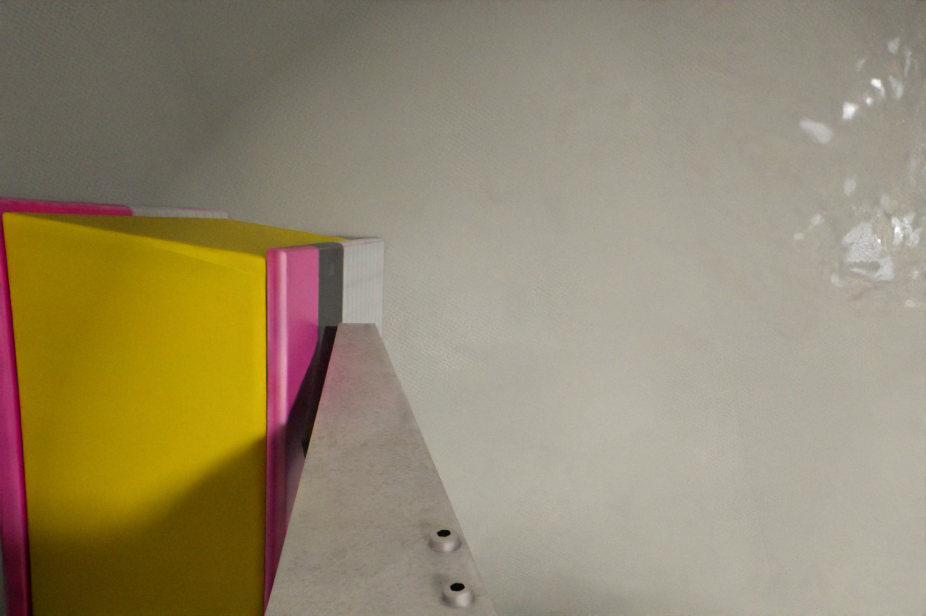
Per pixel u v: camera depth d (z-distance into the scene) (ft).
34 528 0.443
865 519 0.853
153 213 0.565
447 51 0.701
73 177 0.694
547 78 0.715
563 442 0.794
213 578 0.460
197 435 0.440
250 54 0.687
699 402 0.800
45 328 0.420
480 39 0.702
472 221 0.735
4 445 0.429
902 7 0.736
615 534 0.824
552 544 0.818
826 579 0.865
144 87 0.684
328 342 0.494
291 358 0.442
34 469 0.436
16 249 0.411
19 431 0.432
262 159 0.705
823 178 0.763
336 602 0.327
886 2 0.733
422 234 0.733
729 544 0.842
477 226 0.737
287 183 0.711
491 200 0.733
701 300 0.776
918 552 0.870
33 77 0.676
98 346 0.425
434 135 0.715
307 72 0.694
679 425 0.804
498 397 0.776
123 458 0.439
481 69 0.707
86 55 0.676
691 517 0.829
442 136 0.716
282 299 0.426
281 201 0.714
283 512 0.454
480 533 0.807
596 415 0.791
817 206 0.768
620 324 0.773
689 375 0.793
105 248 0.414
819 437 0.824
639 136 0.735
